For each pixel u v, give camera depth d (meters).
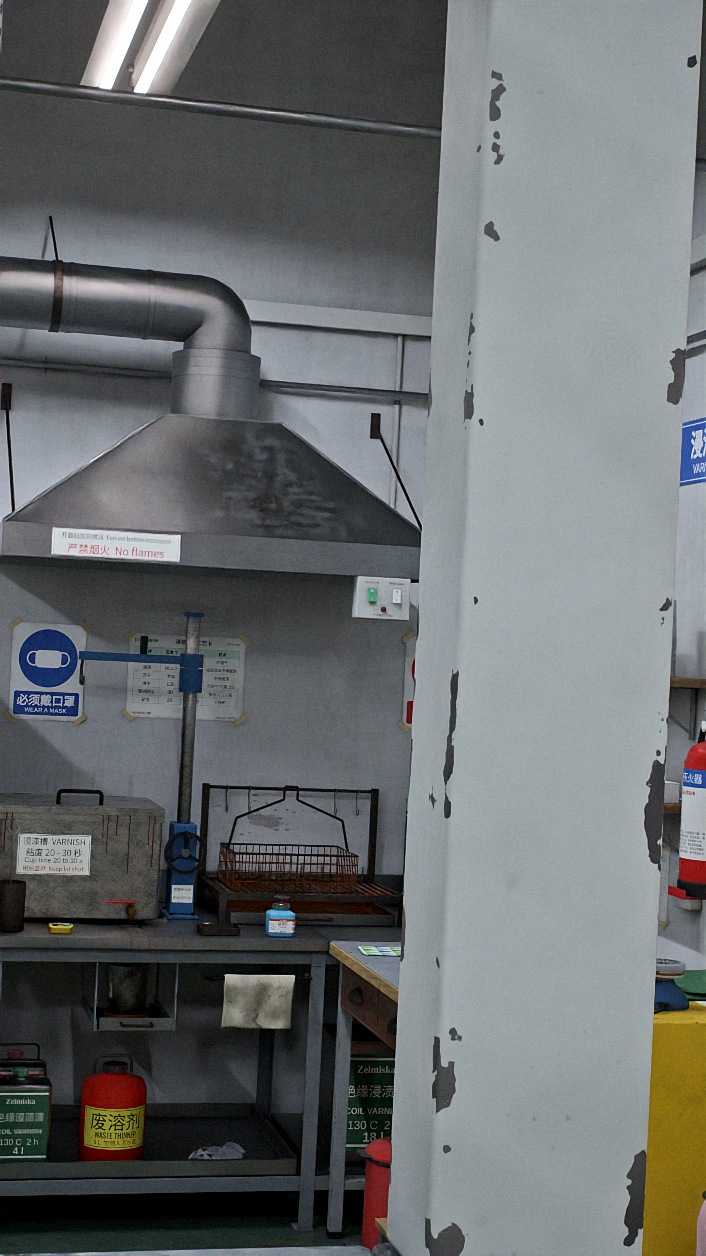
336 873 5.792
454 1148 0.294
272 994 5.136
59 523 5.038
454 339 0.304
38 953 5.061
